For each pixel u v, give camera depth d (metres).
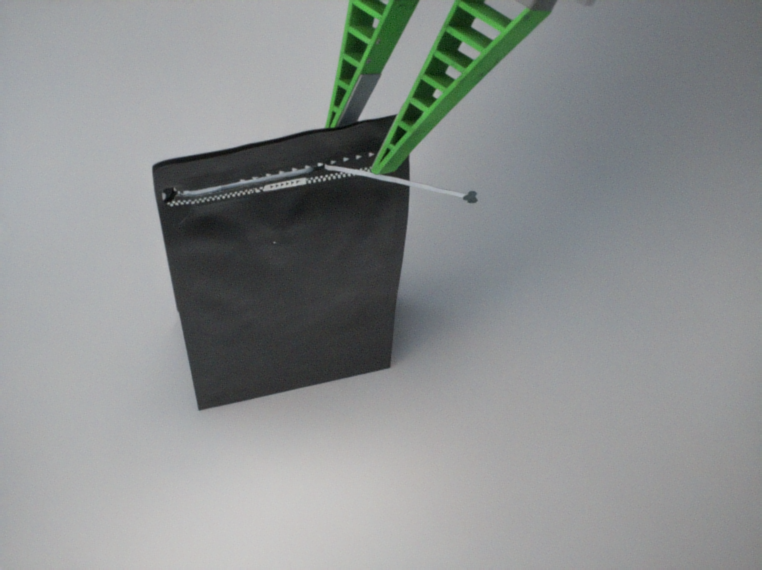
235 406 0.803
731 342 0.851
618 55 0.955
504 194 0.891
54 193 0.865
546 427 0.813
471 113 0.921
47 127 0.888
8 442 0.782
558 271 0.866
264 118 0.905
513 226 0.880
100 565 0.751
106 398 0.799
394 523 0.776
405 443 0.800
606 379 0.831
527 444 0.806
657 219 0.891
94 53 0.920
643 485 0.799
